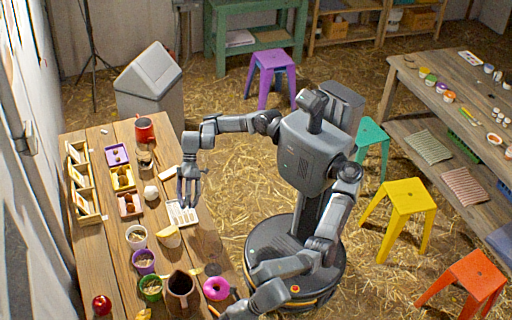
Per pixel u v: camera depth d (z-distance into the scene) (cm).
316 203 230.3
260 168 339.2
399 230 264.5
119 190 204.7
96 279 170.2
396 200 262.9
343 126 192.0
